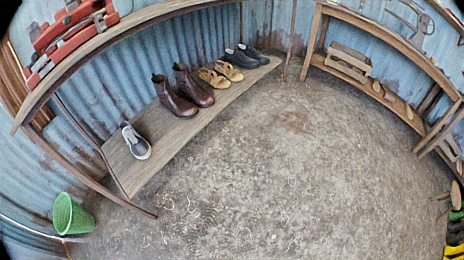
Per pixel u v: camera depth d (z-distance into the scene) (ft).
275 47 5.961
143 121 2.644
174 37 2.718
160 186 2.742
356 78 3.504
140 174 2.046
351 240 2.025
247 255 2.076
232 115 3.728
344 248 1.963
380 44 3.083
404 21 1.500
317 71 5.020
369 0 2.273
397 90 3.551
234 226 2.362
